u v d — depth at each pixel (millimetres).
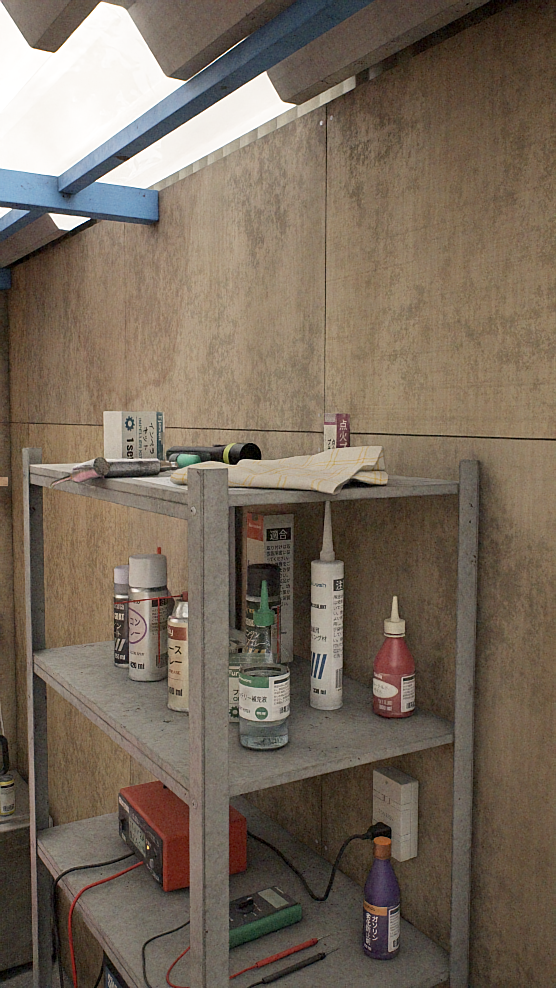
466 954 1255
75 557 2711
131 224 2231
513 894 1196
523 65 1122
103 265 2409
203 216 1892
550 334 1103
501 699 1200
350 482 1164
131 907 1402
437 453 1290
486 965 1246
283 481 1066
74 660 1569
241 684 1151
